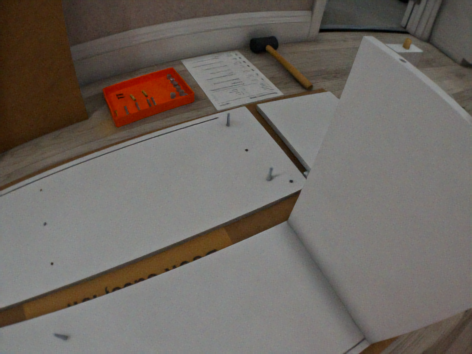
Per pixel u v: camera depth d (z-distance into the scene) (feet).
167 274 1.482
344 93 0.989
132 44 2.509
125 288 1.399
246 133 2.199
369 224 1.099
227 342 1.294
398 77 0.753
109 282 1.452
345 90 0.979
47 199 1.656
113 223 1.625
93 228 1.585
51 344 1.120
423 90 0.690
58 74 1.865
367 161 1.005
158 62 2.828
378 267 1.114
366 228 1.122
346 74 3.115
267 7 2.931
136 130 2.204
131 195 1.760
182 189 1.830
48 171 1.793
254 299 1.450
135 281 1.480
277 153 2.104
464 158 0.635
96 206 1.679
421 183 0.807
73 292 1.374
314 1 3.096
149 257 1.580
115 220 1.639
